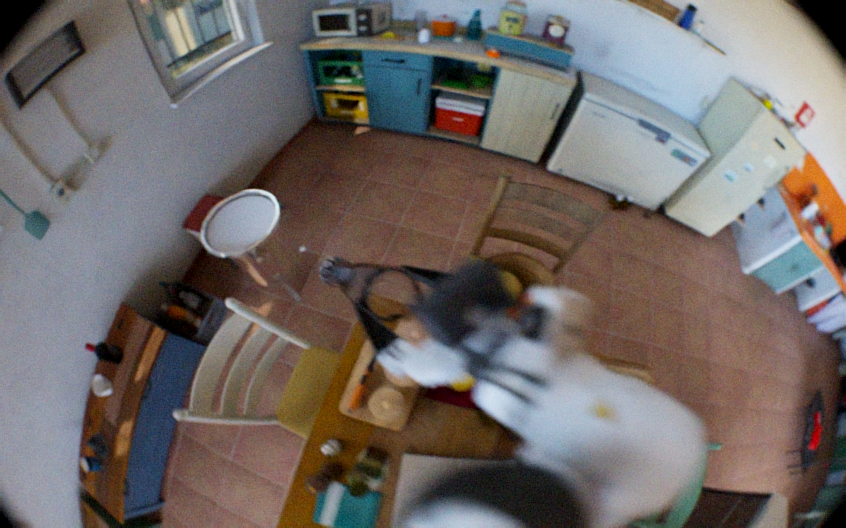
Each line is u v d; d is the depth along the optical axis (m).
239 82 1.317
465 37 1.598
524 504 0.091
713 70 1.006
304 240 1.802
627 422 0.141
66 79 0.313
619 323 1.646
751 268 1.828
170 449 1.163
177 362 1.187
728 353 1.551
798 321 1.695
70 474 0.534
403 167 2.106
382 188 2.006
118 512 0.568
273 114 1.791
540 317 0.201
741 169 1.202
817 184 0.968
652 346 1.581
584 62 1.558
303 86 1.924
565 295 0.203
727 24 0.545
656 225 2.033
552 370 0.191
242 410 1.337
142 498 0.796
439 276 0.378
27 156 0.322
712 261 1.926
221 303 1.490
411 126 2.143
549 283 1.092
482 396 0.220
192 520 0.961
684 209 1.822
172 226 1.357
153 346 1.012
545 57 1.485
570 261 1.821
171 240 1.383
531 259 1.103
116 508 0.578
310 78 1.850
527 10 1.300
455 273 0.228
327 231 1.836
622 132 1.539
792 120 0.773
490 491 0.102
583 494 0.113
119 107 0.682
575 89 1.654
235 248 1.103
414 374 0.268
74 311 0.787
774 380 1.408
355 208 1.922
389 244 1.812
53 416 0.567
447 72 1.881
